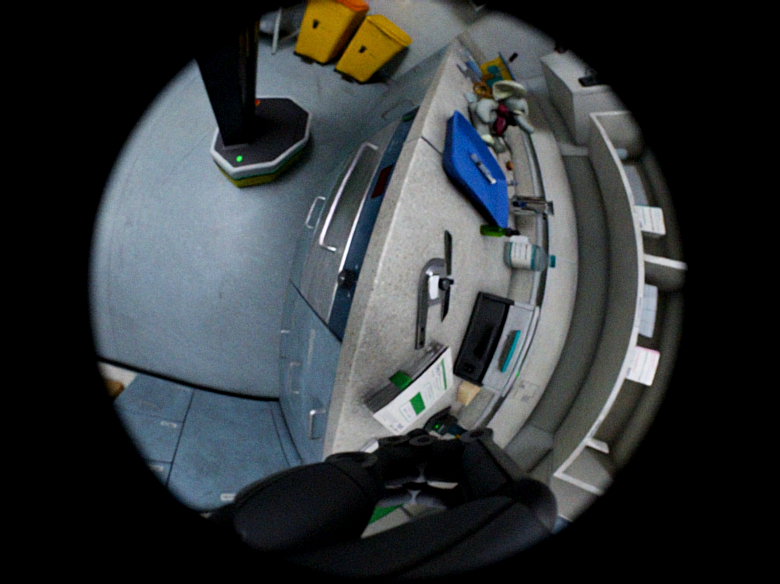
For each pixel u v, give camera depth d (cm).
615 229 15.3
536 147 40.2
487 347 30.0
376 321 21.7
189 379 45.9
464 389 43.1
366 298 21.2
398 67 60.9
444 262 27.1
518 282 53.9
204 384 54.5
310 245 59.9
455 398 47.7
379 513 24.9
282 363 72.6
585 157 21.3
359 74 60.4
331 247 36.9
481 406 51.6
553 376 33.7
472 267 33.8
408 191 20.9
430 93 21.0
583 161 22.9
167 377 31.8
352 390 21.5
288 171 76.4
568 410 22.7
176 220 35.7
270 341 90.2
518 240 47.7
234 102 13.6
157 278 31.4
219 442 26.9
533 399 34.7
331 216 35.3
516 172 54.2
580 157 23.5
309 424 27.6
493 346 31.9
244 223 69.0
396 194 21.1
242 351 77.6
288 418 62.9
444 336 32.0
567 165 30.8
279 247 86.2
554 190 37.8
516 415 37.0
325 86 60.0
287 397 62.0
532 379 38.3
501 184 38.0
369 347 21.8
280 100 36.6
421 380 24.0
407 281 23.5
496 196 38.9
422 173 21.7
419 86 31.7
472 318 36.6
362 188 35.3
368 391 23.3
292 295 66.8
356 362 21.0
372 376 23.1
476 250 34.0
